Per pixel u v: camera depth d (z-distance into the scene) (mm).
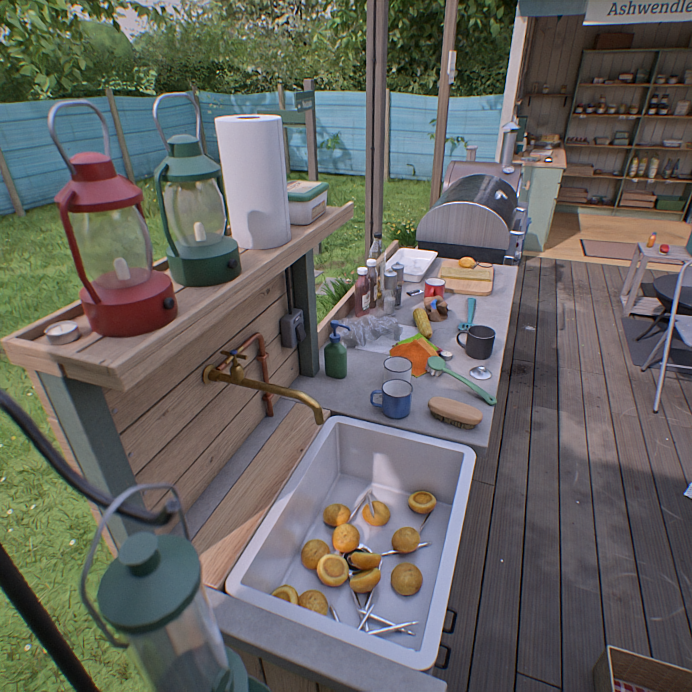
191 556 370
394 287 1705
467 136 8585
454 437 1197
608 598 1736
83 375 560
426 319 1662
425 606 1035
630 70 5474
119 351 586
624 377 2955
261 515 995
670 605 1711
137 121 9298
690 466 2298
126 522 756
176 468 940
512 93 4166
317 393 1364
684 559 1869
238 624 801
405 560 1132
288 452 1157
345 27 9236
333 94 9274
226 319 1014
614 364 3084
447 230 2324
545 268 4544
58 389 612
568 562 1863
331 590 1069
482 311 1807
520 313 3729
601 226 5694
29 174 7635
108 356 576
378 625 1001
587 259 4740
